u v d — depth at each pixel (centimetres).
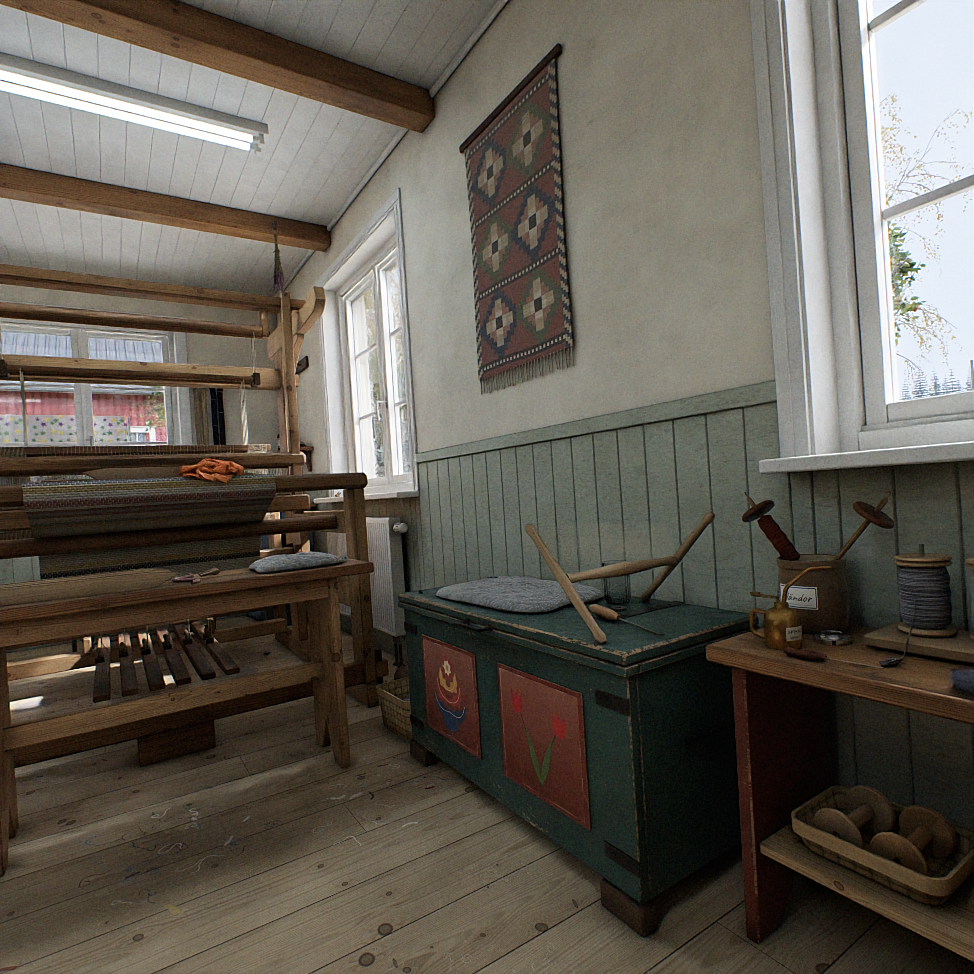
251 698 202.0
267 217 322.3
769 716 102.1
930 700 74.3
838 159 118.3
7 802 140.5
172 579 161.5
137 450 242.0
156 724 186.3
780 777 103.3
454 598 158.9
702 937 100.9
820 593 103.2
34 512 171.9
